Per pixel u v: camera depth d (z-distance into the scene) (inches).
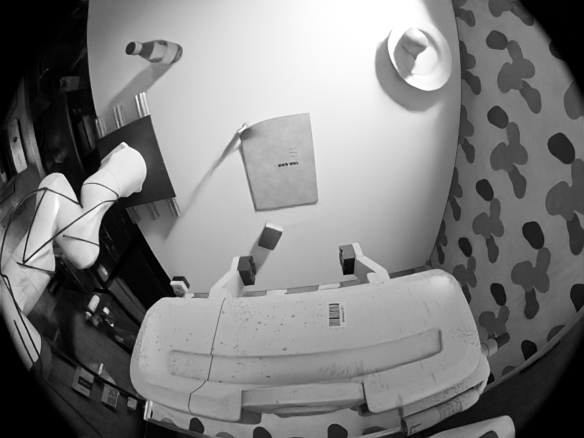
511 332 14.31
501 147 16.25
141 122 20.18
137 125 20.29
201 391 2.66
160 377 2.90
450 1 12.49
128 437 32.63
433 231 33.56
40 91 21.44
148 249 60.75
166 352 3.50
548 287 9.89
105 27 11.89
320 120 23.42
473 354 2.63
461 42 15.75
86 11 16.64
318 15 16.27
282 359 3.53
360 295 4.42
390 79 20.49
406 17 15.52
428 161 26.40
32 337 3.80
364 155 25.95
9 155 11.28
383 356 3.28
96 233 15.15
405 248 35.28
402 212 31.00
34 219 7.93
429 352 3.08
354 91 21.50
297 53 18.94
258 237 32.32
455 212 28.15
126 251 53.07
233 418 2.45
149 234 31.22
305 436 17.47
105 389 33.62
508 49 9.18
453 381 2.38
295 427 18.72
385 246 34.66
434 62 18.34
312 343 3.67
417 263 37.84
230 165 25.93
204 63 18.65
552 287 9.30
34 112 22.03
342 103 22.32
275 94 21.52
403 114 22.89
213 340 3.82
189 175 26.22
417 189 28.86
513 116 12.91
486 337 18.97
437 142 24.79
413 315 3.76
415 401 2.49
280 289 39.24
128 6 11.23
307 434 17.71
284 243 33.16
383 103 22.22
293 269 36.43
